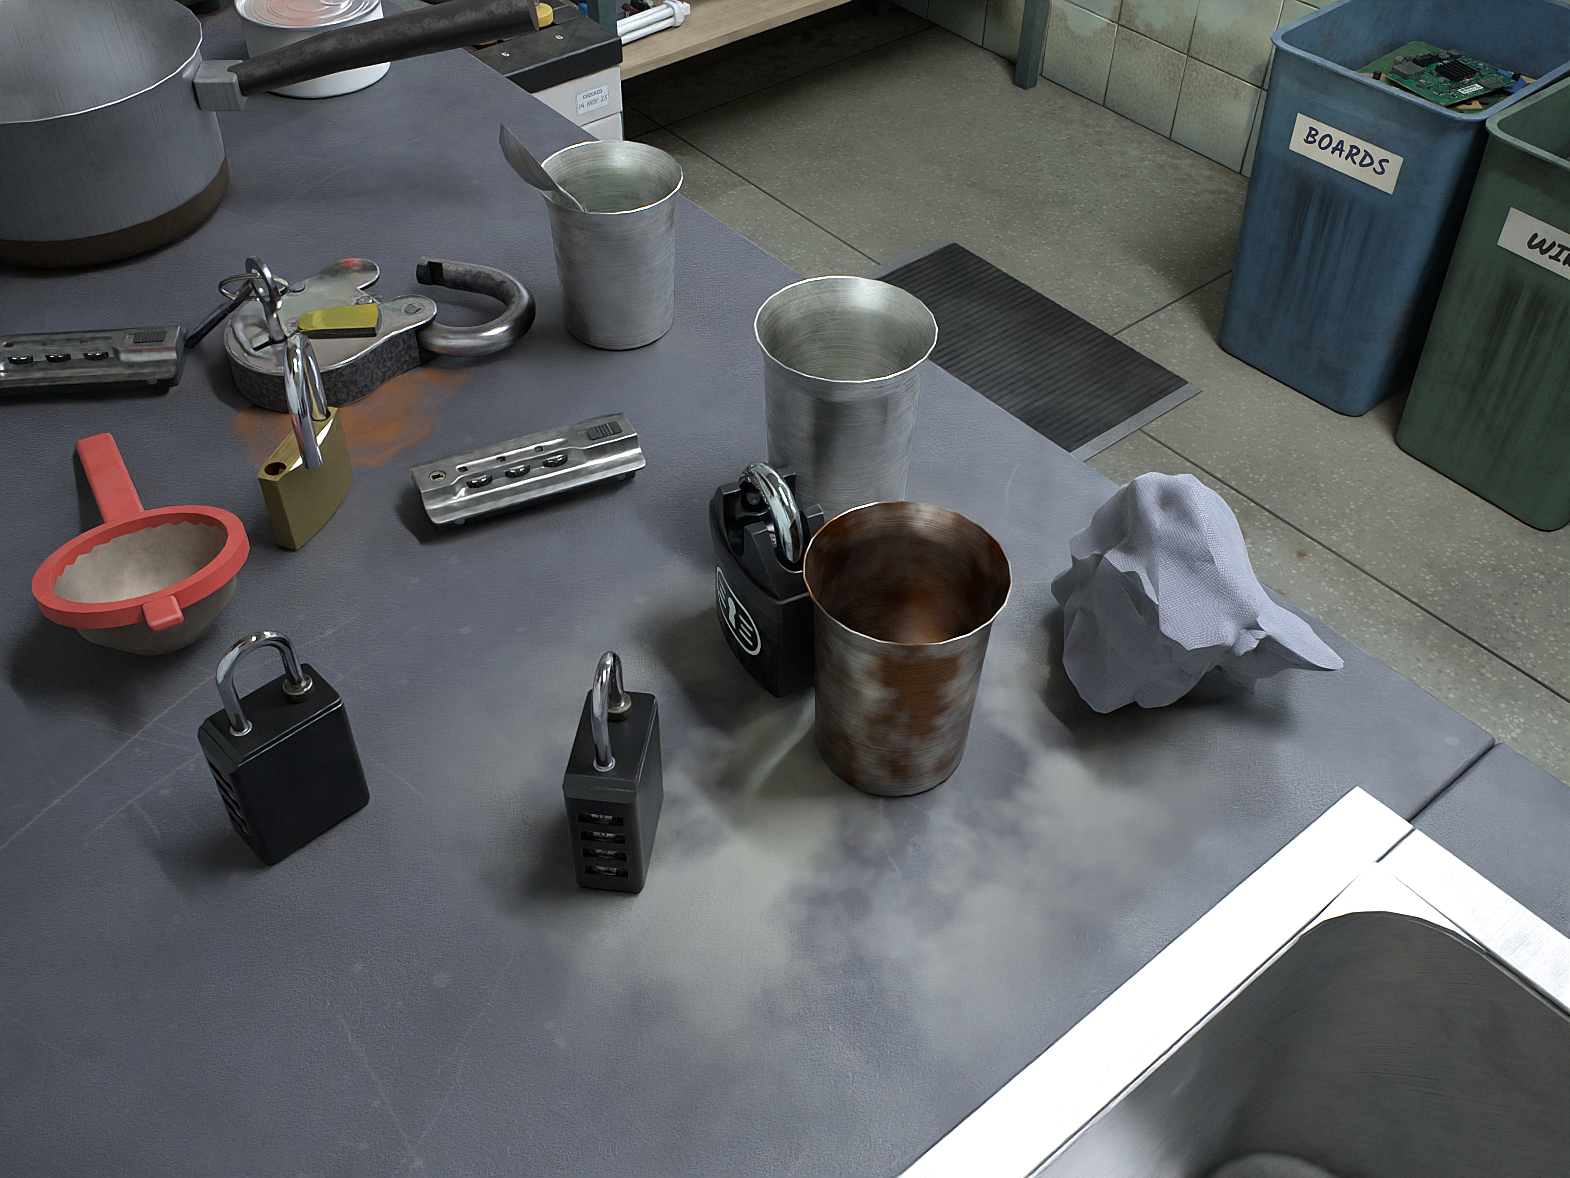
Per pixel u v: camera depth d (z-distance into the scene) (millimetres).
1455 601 1818
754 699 575
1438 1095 543
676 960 493
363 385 698
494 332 713
